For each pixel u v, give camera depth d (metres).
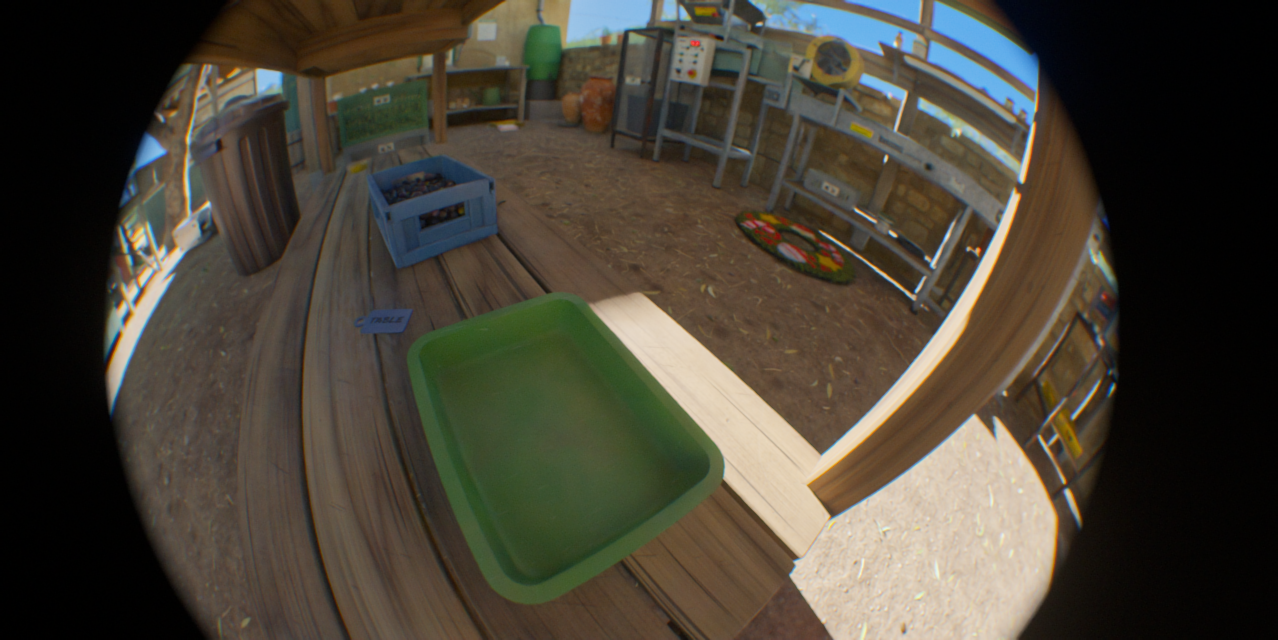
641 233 1.207
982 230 0.925
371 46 0.537
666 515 0.214
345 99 0.985
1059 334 0.517
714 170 2.313
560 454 0.289
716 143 2.055
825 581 0.376
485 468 0.266
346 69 0.733
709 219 1.432
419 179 0.605
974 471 0.507
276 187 0.727
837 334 0.908
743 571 0.220
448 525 0.223
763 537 0.244
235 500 0.274
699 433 0.270
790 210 1.818
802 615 0.334
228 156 0.440
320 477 0.216
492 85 3.314
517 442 0.291
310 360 0.312
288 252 0.495
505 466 0.271
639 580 0.217
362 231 0.572
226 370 0.464
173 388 0.323
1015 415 0.689
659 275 0.998
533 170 1.712
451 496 0.201
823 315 0.976
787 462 0.306
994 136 0.570
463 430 0.290
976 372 0.123
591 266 0.536
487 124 3.202
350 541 0.184
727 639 0.173
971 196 0.698
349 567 0.166
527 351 0.377
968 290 0.141
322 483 0.212
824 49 1.061
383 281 0.449
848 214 1.290
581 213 1.275
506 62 2.992
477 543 0.180
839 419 0.652
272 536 0.149
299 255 0.488
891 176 1.257
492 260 0.520
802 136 1.715
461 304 0.433
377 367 0.330
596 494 0.264
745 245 1.276
